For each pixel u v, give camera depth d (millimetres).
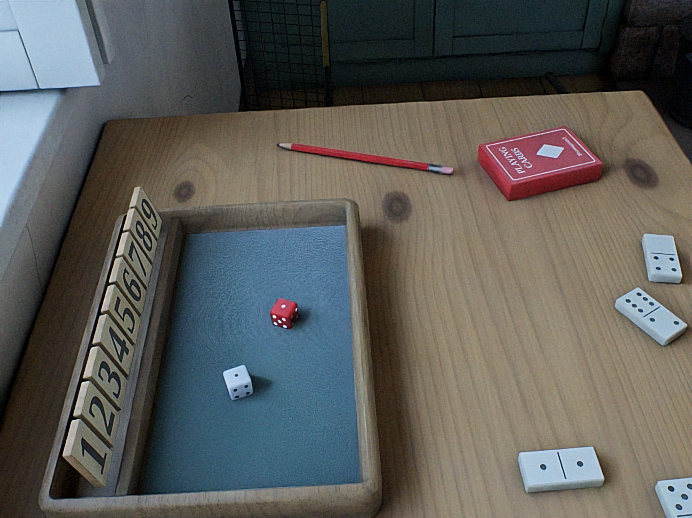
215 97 1526
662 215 624
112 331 472
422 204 646
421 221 630
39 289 587
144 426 463
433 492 445
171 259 564
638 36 2072
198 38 1370
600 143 704
